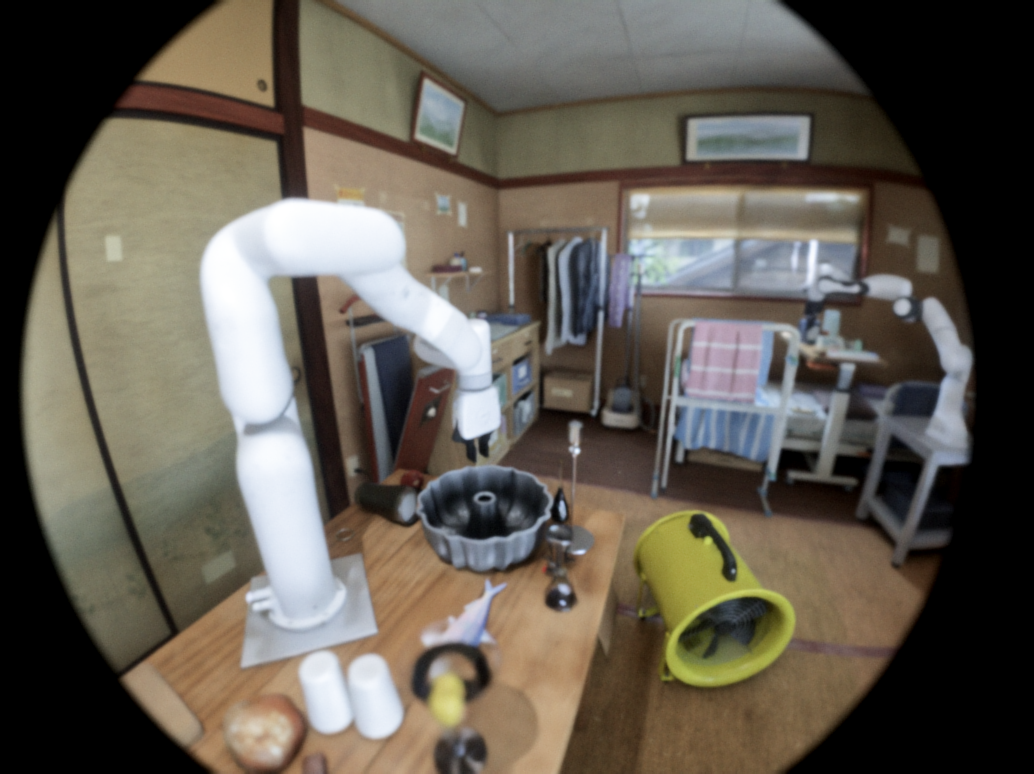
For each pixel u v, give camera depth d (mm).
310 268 478
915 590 1365
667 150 2856
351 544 820
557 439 2964
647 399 3178
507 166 3336
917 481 2151
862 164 2379
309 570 597
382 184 2093
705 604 1016
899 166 2265
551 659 564
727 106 2618
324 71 1635
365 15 1731
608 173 3040
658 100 2777
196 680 506
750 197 2745
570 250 2942
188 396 1311
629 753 992
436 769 420
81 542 1022
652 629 1395
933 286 2381
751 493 2199
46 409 926
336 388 1949
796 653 1228
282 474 536
